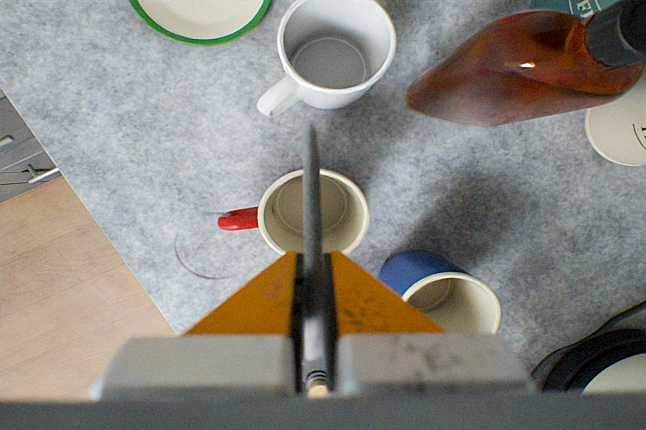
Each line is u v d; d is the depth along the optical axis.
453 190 0.378
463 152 0.373
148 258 0.373
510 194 0.381
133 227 0.368
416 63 0.360
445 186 0.377
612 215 0.389
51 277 1.281
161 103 0.354
